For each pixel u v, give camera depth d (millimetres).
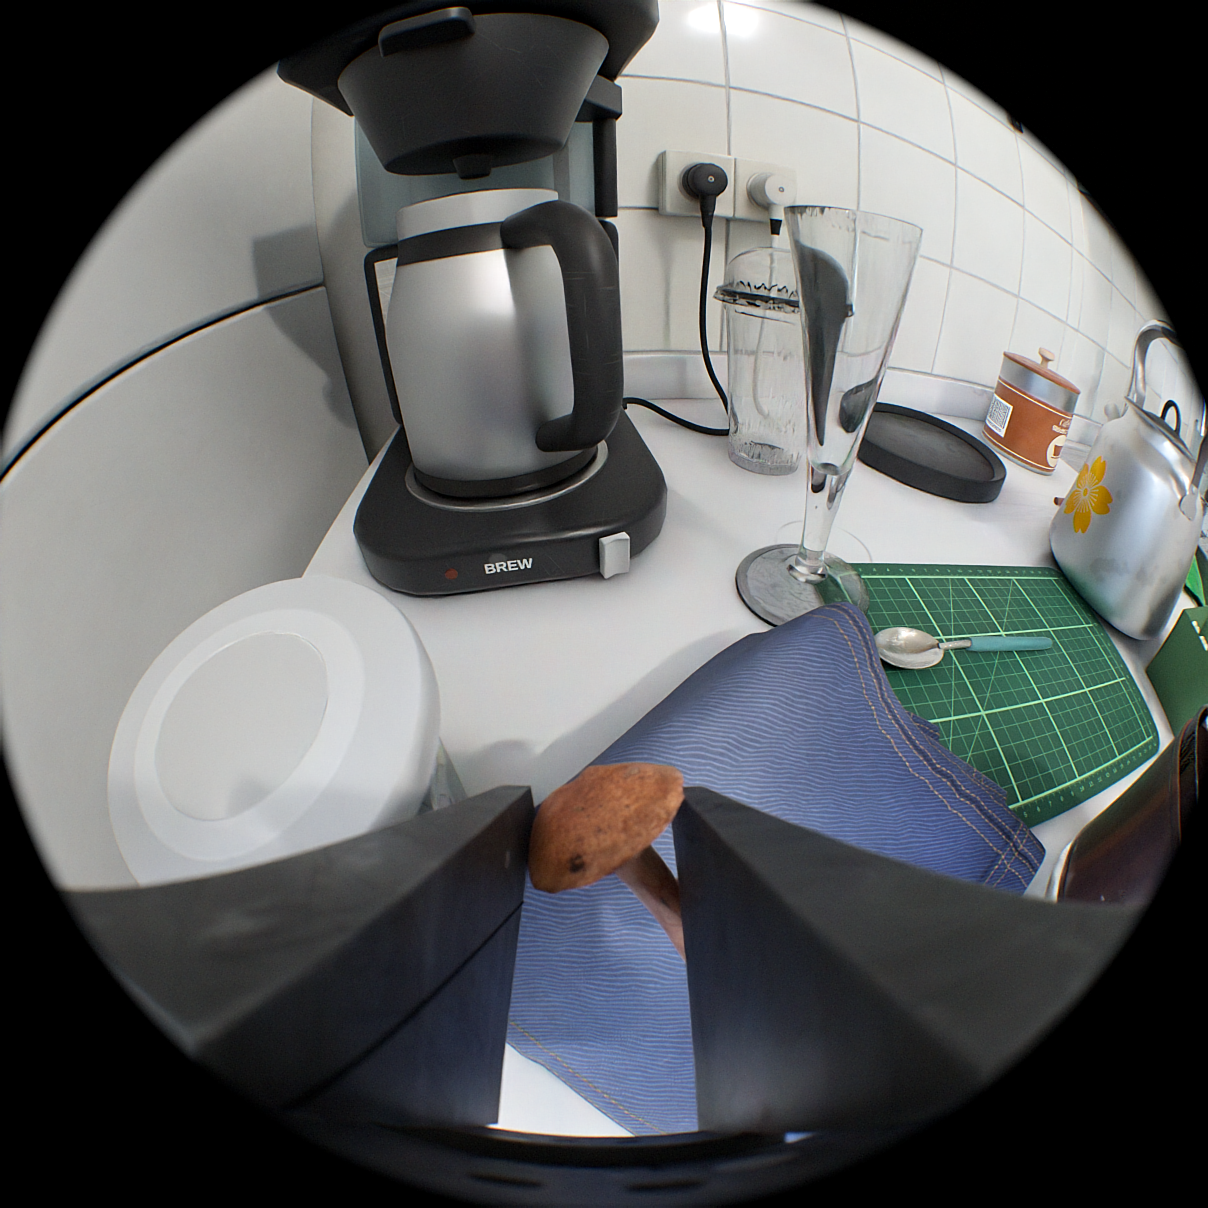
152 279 118
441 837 51
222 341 200
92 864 77
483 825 59
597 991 101
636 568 259
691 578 252
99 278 74
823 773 142
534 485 245
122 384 122
